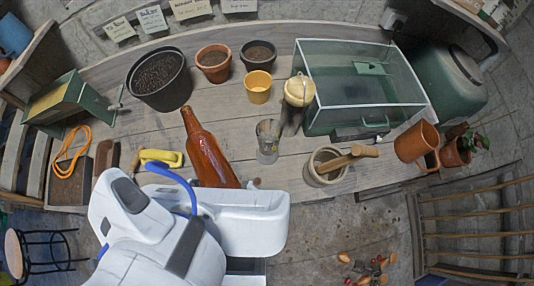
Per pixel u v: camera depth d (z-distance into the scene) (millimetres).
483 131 693
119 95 657
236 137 589
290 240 1248
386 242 1194
